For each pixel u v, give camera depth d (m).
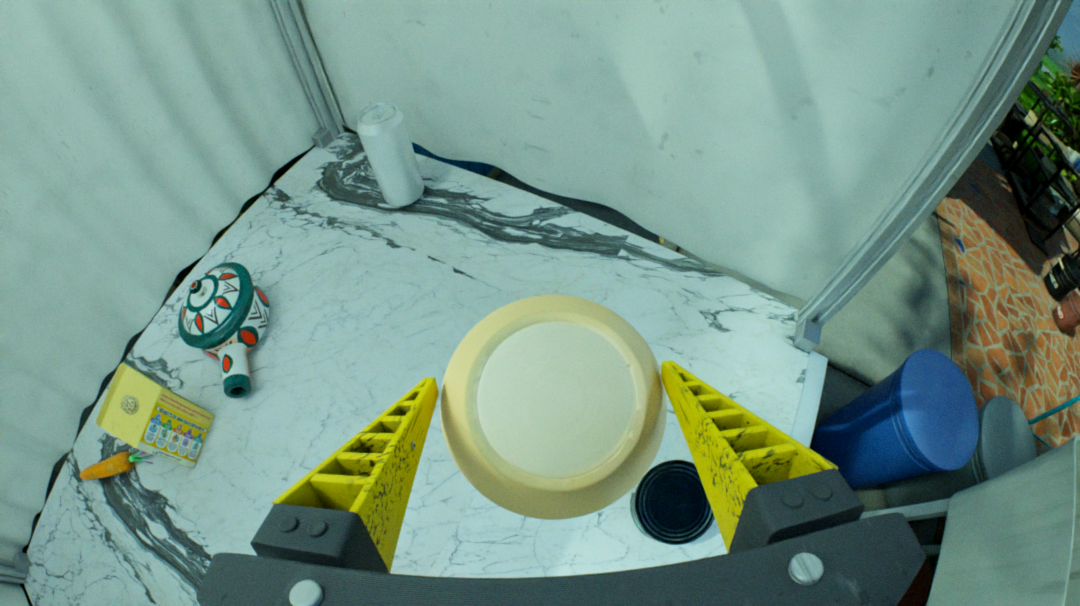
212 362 0.470
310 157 0.683
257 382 0.457
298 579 0.051
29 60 0.178
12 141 0.199
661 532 0.349
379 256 0.555
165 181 0.458
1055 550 0.233
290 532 0.068
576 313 0.134
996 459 0.621
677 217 0.521
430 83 0.534
